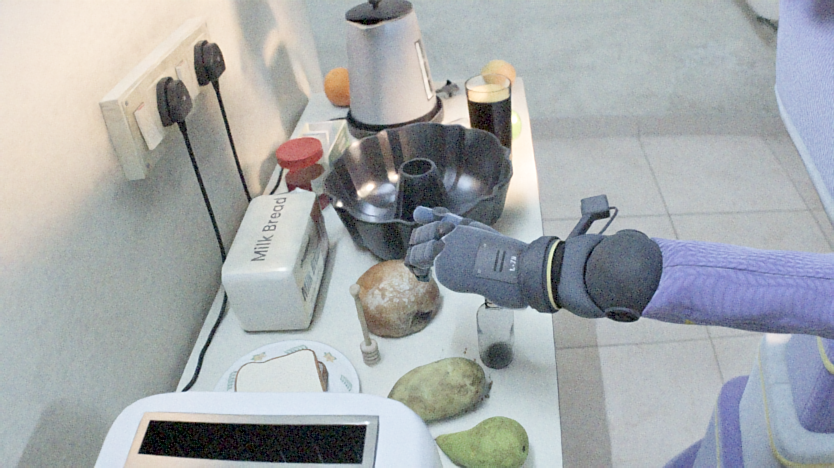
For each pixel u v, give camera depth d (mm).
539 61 2507
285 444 448
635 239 493
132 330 665
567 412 1609
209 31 875
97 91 605
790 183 2242
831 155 527
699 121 2559
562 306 529
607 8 2329
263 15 1092
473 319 762
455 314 773
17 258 480
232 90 962
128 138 632
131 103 626
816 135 571
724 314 455
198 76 773
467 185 968
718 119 2538
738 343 1679
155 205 730
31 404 481
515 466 558
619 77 2503
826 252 1902
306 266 769
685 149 2521
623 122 2614
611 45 2422
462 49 2514
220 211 914
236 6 971
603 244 505
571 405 1625
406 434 415
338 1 2434
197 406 455
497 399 664
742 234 2049
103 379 600
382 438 415
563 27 2404
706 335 1728
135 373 663
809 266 430
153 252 721
